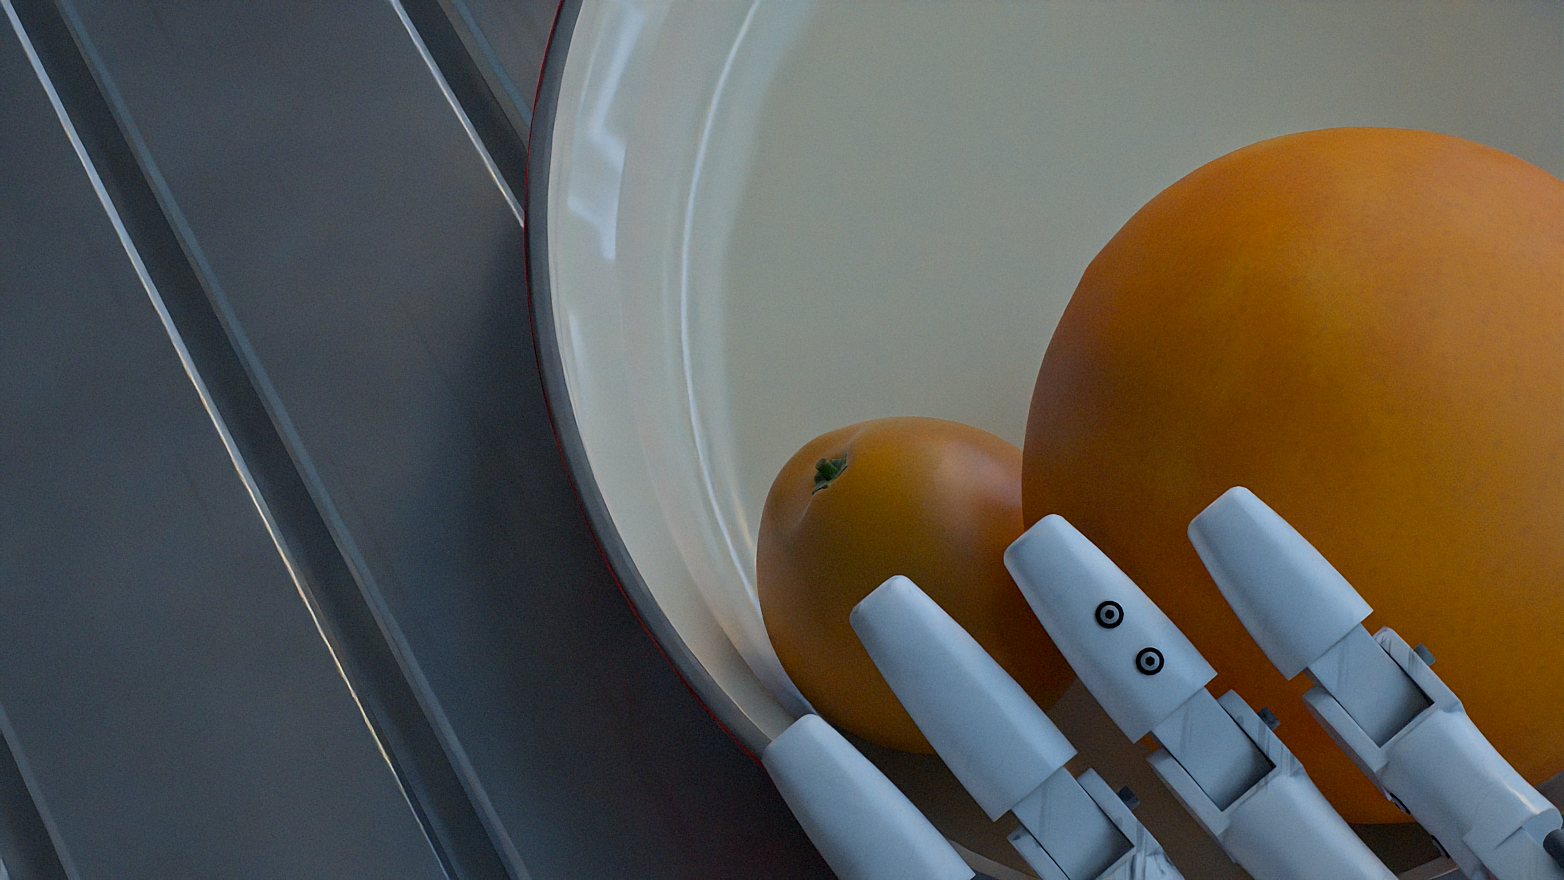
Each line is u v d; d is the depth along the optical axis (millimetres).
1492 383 546
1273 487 547
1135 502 559
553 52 666
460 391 679
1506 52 698
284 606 657
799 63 707
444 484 668
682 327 673
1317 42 702
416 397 679
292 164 709
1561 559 548
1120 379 564
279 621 655
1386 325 548
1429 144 576
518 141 724
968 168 691
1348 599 525
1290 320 551
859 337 673
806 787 528
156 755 642
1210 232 567
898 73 704
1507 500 544
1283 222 561
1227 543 526
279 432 686
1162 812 619
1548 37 700
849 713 605
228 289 694
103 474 674
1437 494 543
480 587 656
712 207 689
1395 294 550
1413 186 563
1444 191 563
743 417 665
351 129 712
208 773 640
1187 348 557
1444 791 515
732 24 705
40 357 688
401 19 726
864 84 703
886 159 694
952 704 530
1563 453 547
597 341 647
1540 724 561
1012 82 701
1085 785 530
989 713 529
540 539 661
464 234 697
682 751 637
